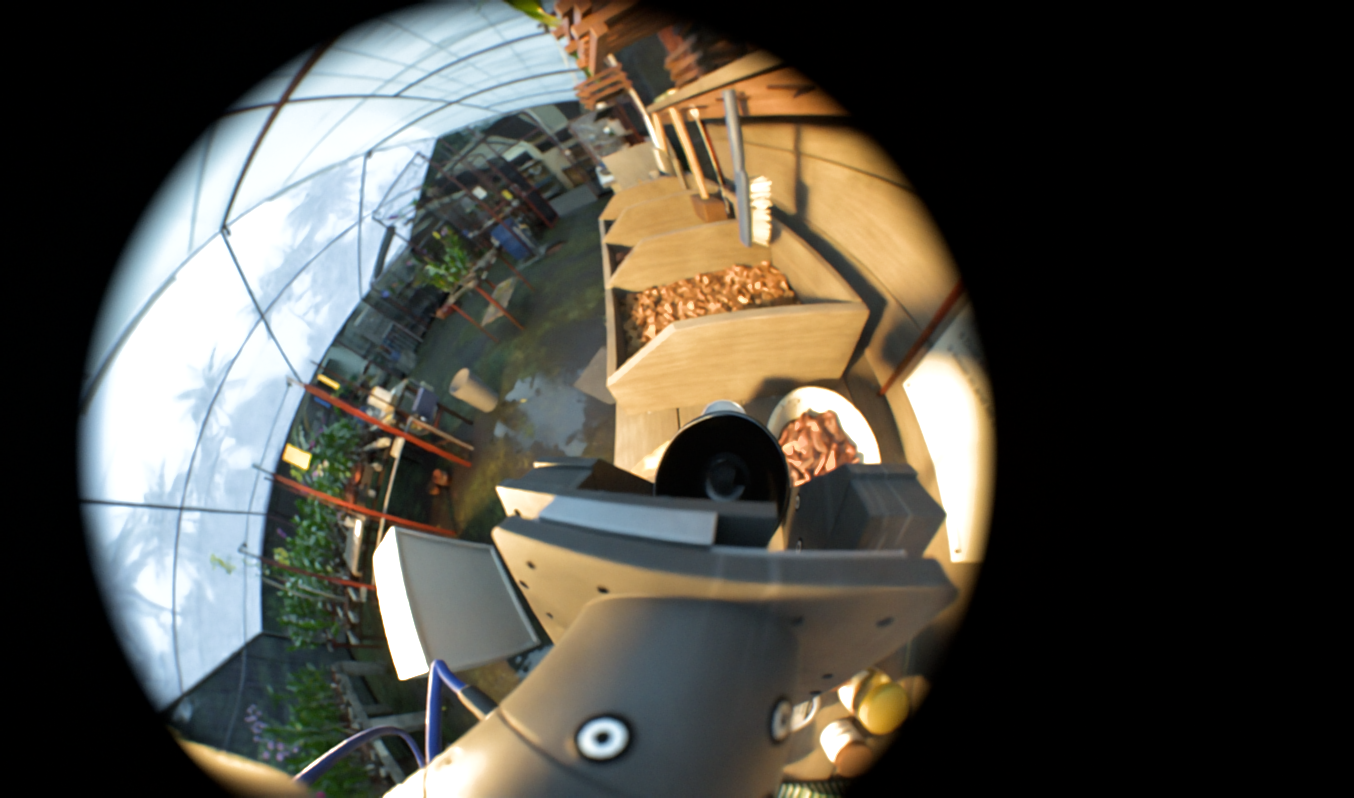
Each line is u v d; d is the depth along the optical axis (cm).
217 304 63.6
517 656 125.0
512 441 197.6
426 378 390.7
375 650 232.5
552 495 6.7
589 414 162.0
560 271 263.0
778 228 16.3
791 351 19.8
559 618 6.6
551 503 6.3
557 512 5.9
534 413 193.8
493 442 211.6
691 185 41.3
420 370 436.2
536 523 5.7
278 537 253.8
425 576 109.8
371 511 146.2
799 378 23.0
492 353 271.6
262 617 176.1
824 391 18.3
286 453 101.9
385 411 184.1
